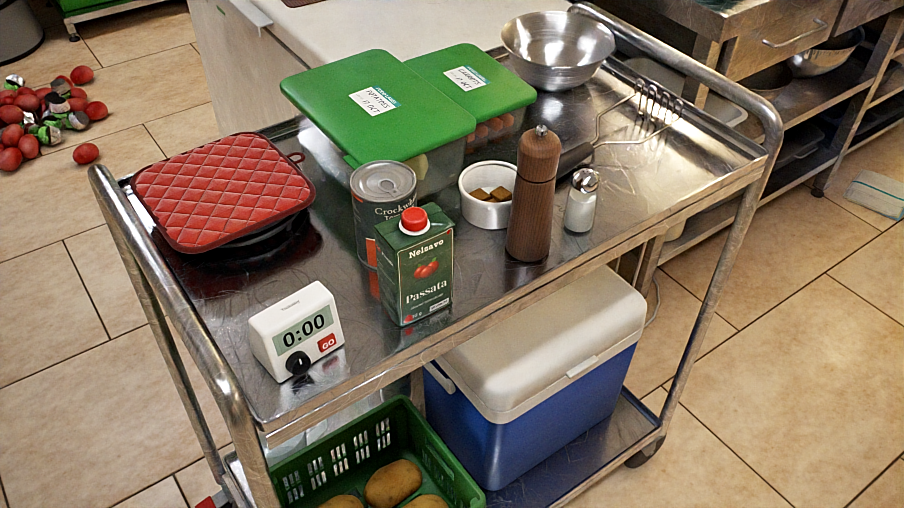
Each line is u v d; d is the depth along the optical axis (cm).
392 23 143.1
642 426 153.9
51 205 230.8
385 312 82.9
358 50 135.3
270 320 72.6
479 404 124.5
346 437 134.4
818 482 167.3
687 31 157.7
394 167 84.7
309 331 74.9
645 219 92.8
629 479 166.9
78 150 242.4
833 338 198.2
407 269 75.4
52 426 173.7
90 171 89.4
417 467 140.0
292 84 98.5
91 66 291.7
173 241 83.9
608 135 108.7
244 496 140.6
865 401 183.6
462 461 145.7
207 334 71.5
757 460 171.1
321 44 136.6
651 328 199.4
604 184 100.3
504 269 88.2
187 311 73.0
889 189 243.2
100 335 193.8
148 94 277.8
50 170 243.5
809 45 168.4
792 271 216.4
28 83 281.7
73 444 170.4
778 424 178.3
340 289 85.3
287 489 132.8
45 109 260.1
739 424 178.1
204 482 164.3
